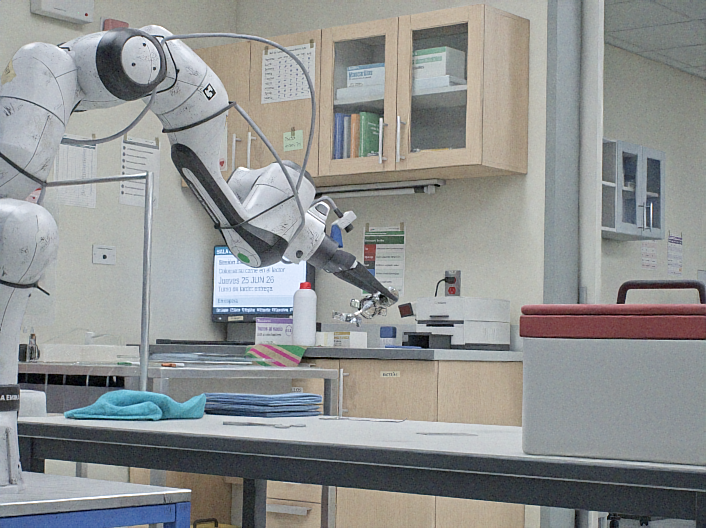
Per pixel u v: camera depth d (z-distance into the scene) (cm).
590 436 185.0
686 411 177.5
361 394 518.3
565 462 182.8
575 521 548.4
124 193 595.9
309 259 249.1
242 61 600.3
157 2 612.5
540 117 546.9
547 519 533.4
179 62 220.5
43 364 313.7
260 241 232.1
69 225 573.6
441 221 572.5
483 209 560.4
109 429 235.4
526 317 191.6
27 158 200.4
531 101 549.8
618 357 183.3
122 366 300.4
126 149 597.2
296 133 579.2
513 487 193.0
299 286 597.1
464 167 533.8
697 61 956.1
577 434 186.1
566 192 546.0
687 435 177.2
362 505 515.1
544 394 189.3
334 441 209.9
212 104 224.5
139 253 601.9
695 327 177.5
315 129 573.3
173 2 619.7
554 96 542.2
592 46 556.0
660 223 896.5
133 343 598.3
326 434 227.9
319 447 207.7
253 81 595.7
